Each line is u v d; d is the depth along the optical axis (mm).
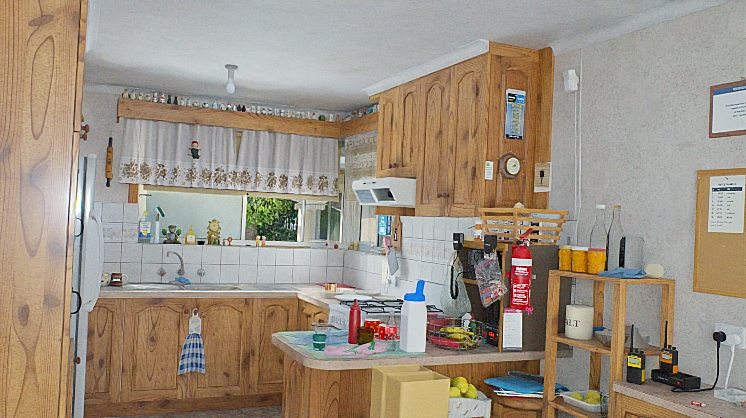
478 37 3329
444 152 3729
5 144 1996
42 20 2035
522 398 2969
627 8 2785
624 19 2909
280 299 5049
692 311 2569
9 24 1998
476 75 3484
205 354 4821
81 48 2083
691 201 2599
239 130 5527
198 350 4783
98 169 5083
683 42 2670
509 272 3027
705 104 2561
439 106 3807
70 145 2070
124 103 5012
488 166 3374
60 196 2059
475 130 3459
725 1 2494
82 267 3212
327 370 2913
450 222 4261
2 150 1993
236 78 4610
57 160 2055
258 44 3667
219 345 4862
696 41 2613
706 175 2532
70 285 2073
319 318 4637
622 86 2965
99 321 4526
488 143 3375
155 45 3791
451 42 3444
